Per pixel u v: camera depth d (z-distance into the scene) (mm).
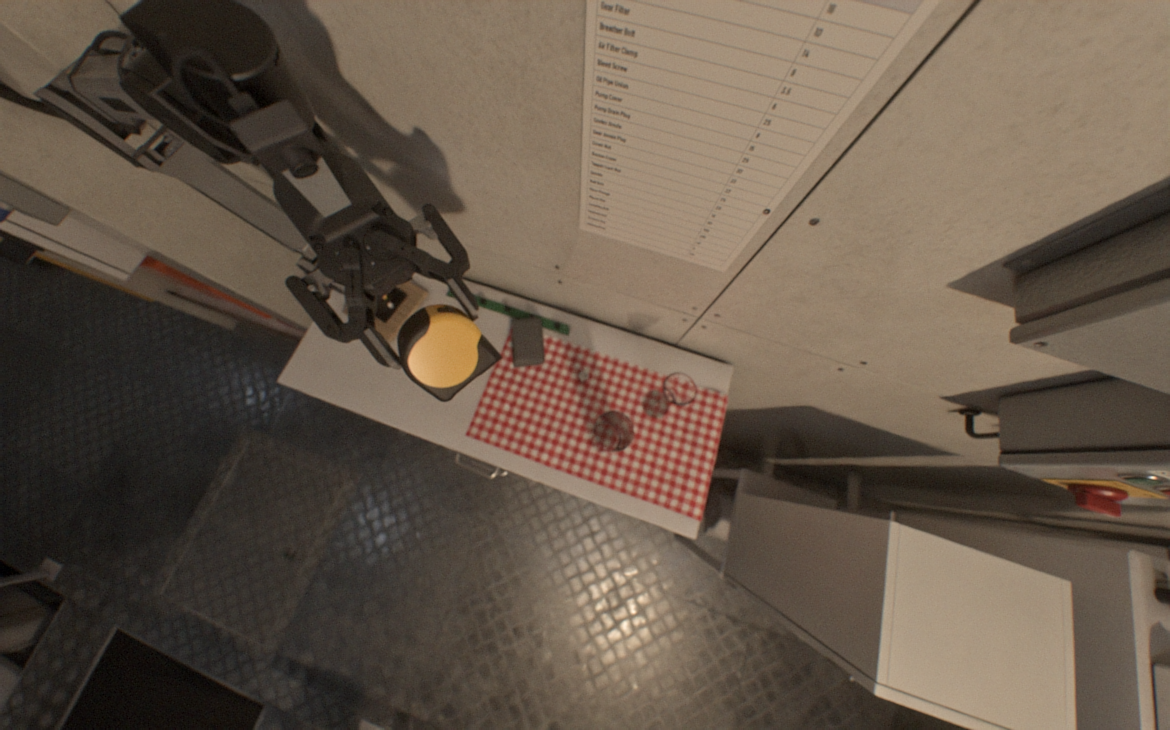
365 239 259
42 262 1774
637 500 590
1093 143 199
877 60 200
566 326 681
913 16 179
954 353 422
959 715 453
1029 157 217
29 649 1443
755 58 220
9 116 430
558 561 1383
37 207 503
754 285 435
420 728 1215
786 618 670
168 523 1408
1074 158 209
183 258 669
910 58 195
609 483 597
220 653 1272
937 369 465
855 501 1089
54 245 635
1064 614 487
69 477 1452
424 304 696
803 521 713
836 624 556
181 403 1556
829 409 727
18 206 485
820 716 1235
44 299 1708
